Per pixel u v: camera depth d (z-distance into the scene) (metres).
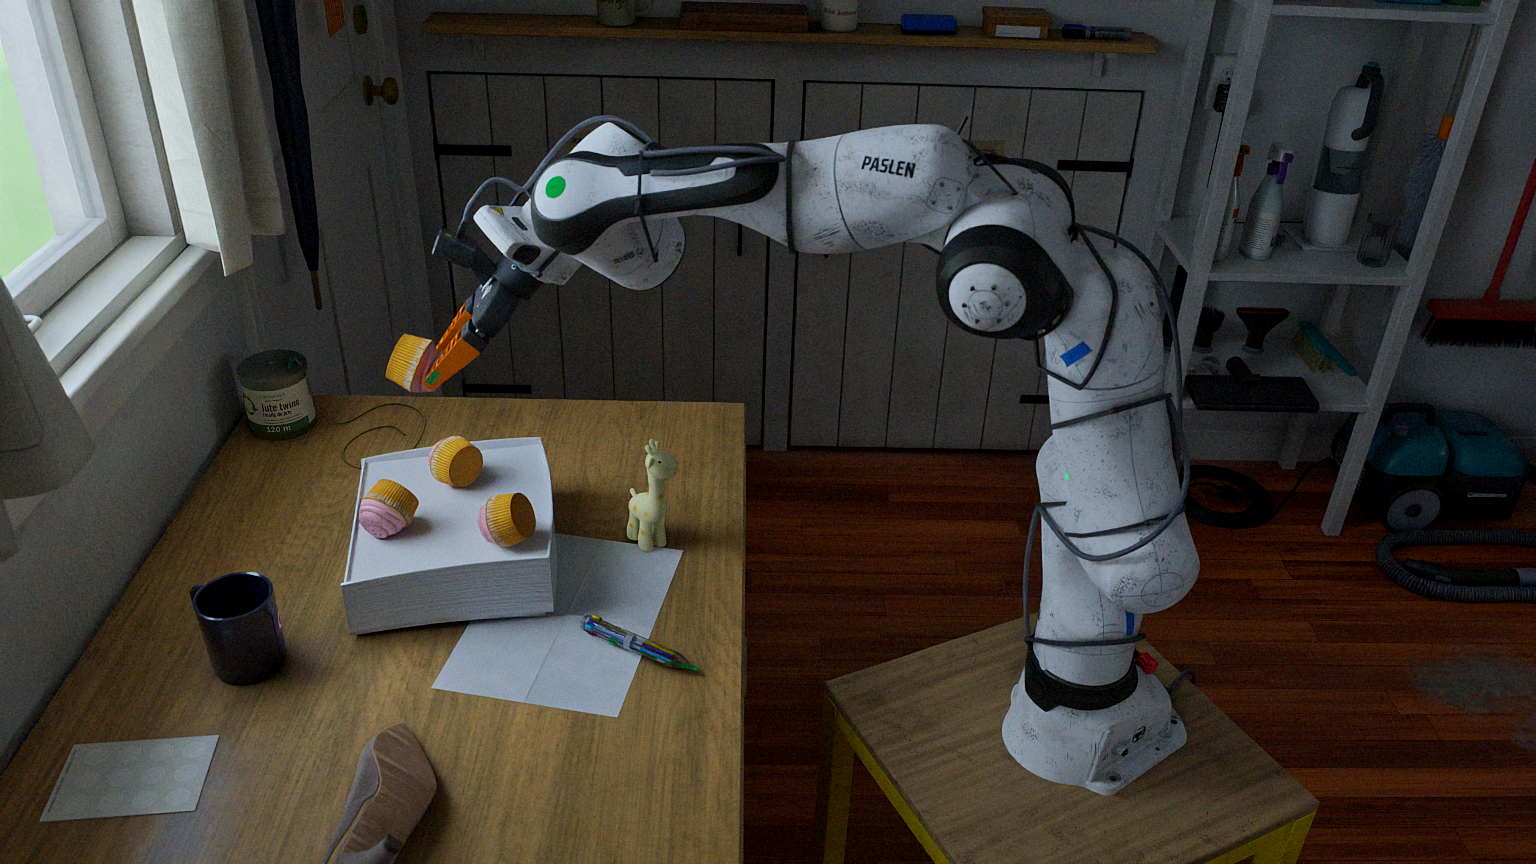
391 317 2.635
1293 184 2.743
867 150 1.091
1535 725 2.346
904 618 2.566
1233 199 2.476
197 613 1.263
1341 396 2.705
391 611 1.369
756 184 1.100
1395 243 2.748
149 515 1.523
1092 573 1.207
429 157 2.682
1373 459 2.844
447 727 1.267
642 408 1.829
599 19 2.453
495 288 1.297
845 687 1.513
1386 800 2.176
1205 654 2.497
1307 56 2.589
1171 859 1.303
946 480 3.014
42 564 1.285
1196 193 2.752
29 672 1.262
